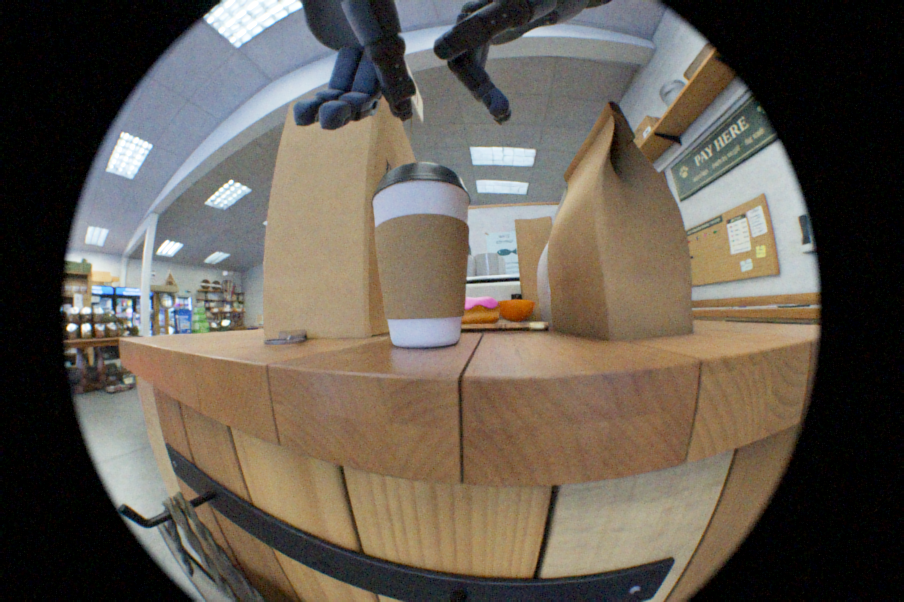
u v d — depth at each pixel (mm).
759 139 554
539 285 305
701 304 1419
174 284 5209
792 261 552
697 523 59
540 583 73
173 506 87
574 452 63
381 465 76
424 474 73
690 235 1466
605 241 117
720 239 1125
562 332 184
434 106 2760
